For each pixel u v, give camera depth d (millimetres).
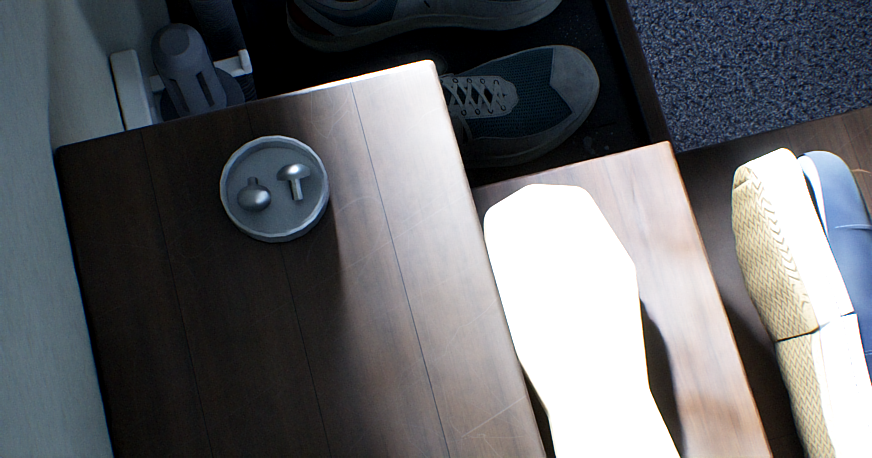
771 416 922
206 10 974
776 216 842
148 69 1001
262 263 524
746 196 881
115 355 514
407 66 546
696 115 1785
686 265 791
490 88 1231
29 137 501
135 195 530
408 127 539
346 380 512
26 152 488
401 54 1323
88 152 535
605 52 1328
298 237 527
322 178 521
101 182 532
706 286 788
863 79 1800
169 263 523
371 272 523
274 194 528
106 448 498
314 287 522
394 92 543
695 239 795
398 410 510
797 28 1818
